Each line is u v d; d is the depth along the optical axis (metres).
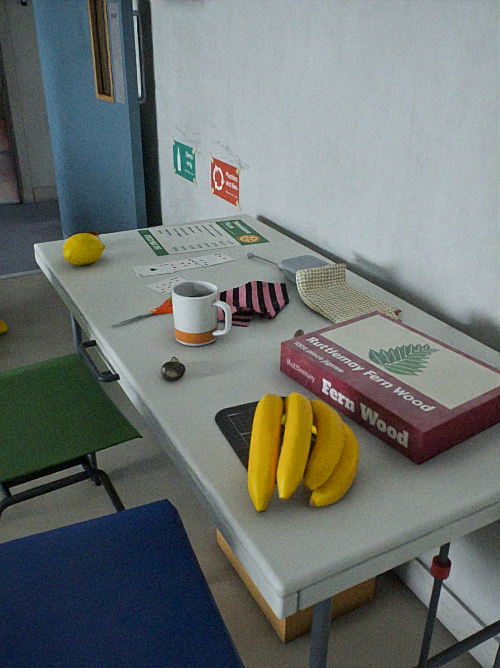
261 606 1.524
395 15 1.249
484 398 0.896
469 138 1.150
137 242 1.637
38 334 2.786
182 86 2.193
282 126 1.687
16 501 1.228
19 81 4.271
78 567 1.054
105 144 2.623
